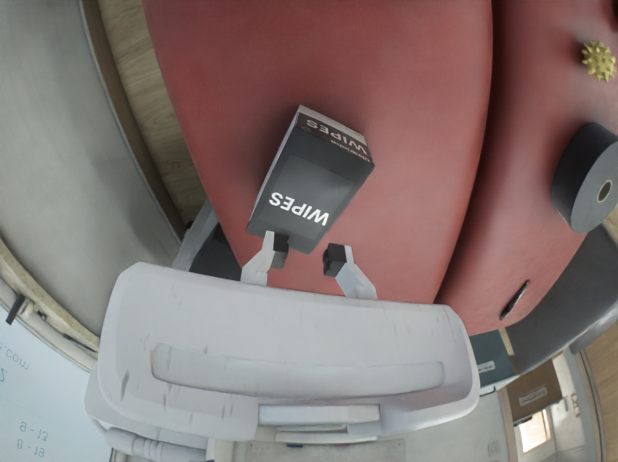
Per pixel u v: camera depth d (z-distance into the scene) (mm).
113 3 504
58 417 430
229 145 240
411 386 104
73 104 529
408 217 287
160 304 99
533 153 214
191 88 202
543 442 2522
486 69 172
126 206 808
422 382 106
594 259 513
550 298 707
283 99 206
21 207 381
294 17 158
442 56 167
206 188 293
